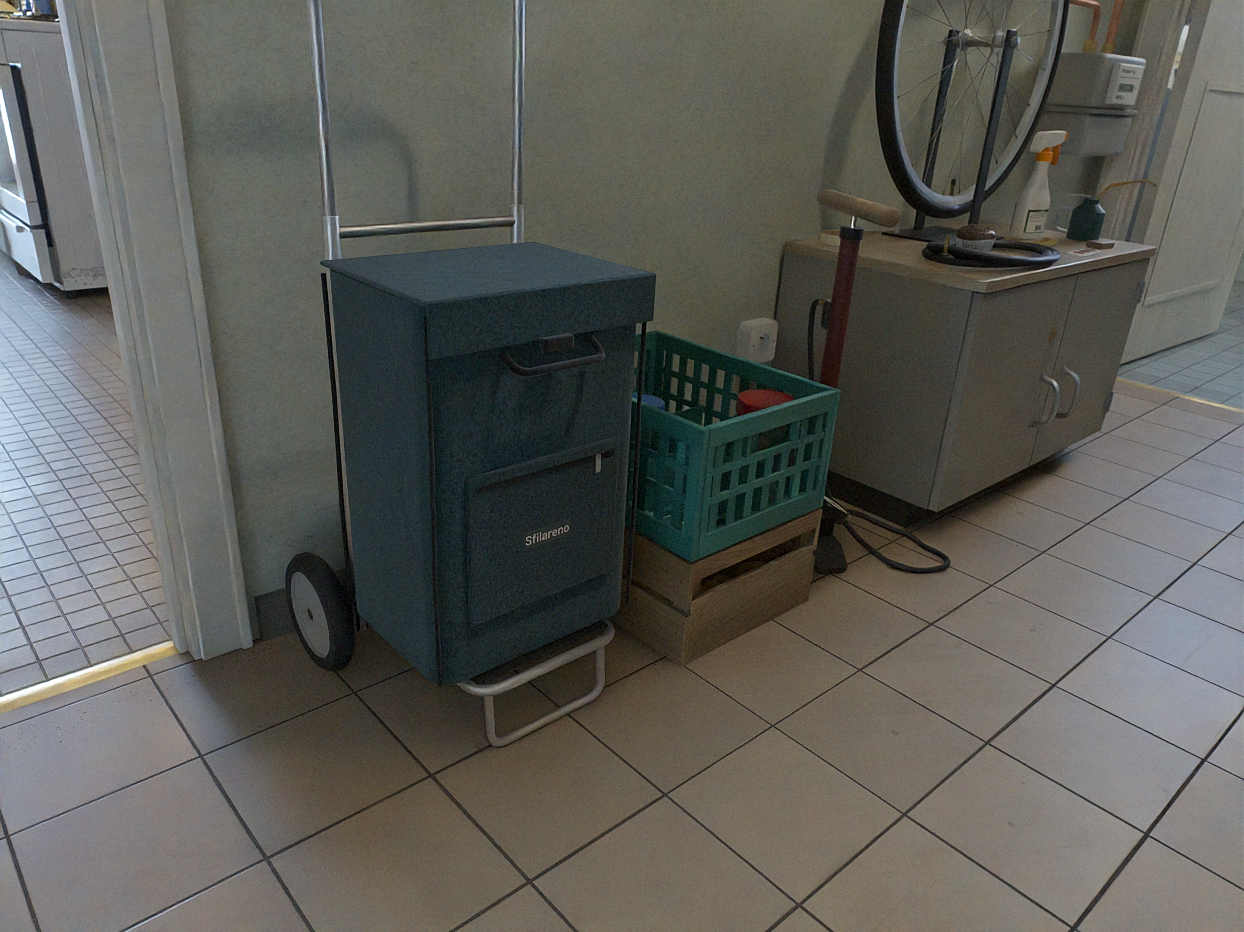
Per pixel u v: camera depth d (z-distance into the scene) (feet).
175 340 3.546
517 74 3.618
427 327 2.825
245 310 3.726
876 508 5.870
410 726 3.770
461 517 3.211
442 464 3.091
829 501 5.433
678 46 4.785
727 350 5.917
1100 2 7.703
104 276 10.010
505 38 4.098
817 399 4.258
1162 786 3.669
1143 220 8.785
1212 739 3.961
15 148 9.097
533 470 3.337
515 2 3.515
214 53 3.332
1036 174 6.336
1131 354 9.643
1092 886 3.181
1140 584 5.218
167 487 3.753
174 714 3.764
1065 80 7.181
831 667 4.310
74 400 7.072
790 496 4.414
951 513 5.978
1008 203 7.811
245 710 3.810
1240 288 14.255
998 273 5.129
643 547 4.253
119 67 3.119
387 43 3.747
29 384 7.354
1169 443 7.452
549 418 3.334
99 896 2.935
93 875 3.009
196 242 3.457
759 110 5.360
